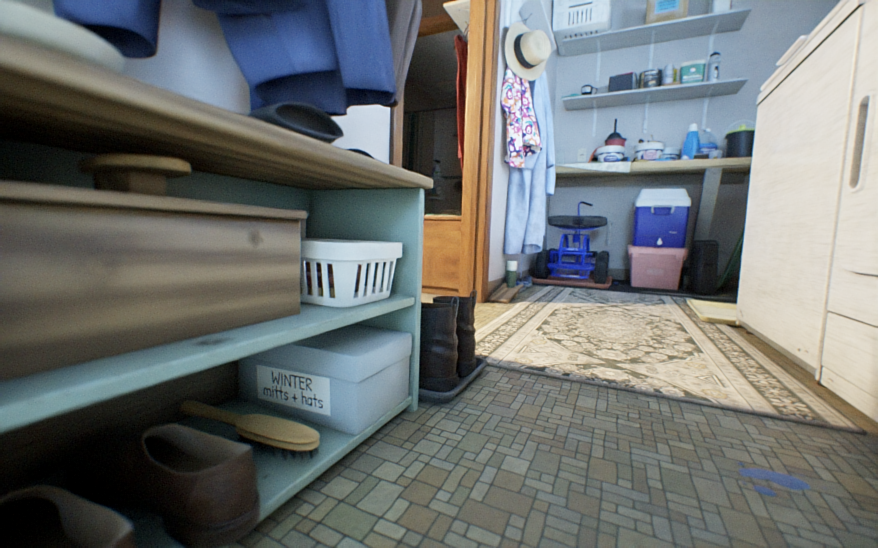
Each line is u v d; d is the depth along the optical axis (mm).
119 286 326
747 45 2874
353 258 549
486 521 452
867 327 735
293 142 399
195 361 337
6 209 263
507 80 1967
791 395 852
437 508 470
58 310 291
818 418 742
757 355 1155
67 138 387
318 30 403
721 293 2632
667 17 2857
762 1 2821
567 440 641
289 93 428
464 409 741
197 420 596
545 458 586
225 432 564
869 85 769
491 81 1836
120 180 382
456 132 5505
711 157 2784
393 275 718
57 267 289
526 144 2082
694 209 3082
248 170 558
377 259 611
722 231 3013
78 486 420
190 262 379
